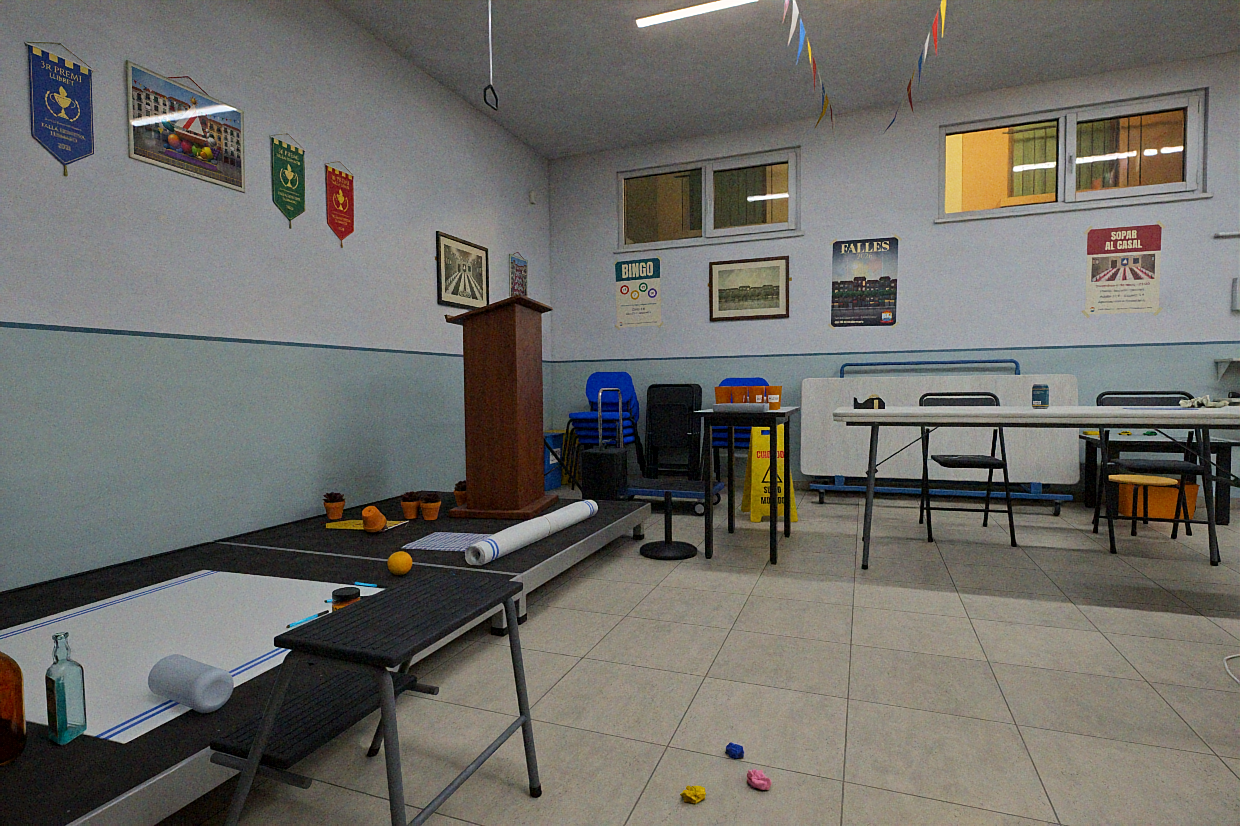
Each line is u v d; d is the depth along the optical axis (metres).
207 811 1.343
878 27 3.884
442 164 4.540
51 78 2.351
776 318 5.358
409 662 1.479
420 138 4.315
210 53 2.931
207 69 2.918
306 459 3.442
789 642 2.183
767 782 1.388
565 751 1.547
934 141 4.880
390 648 1.028
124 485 2.596
